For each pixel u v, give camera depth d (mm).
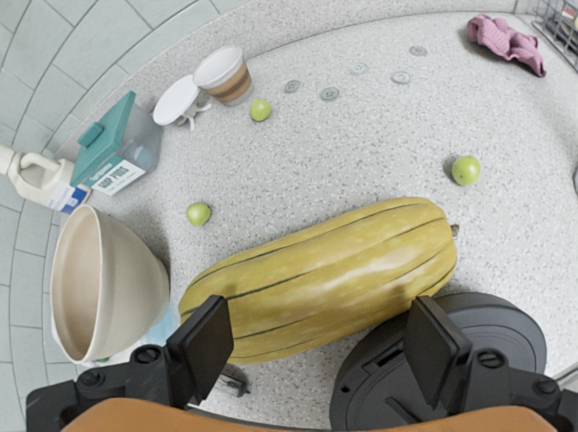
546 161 136
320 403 150
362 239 115
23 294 308
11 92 207
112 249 153
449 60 205
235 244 224
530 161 144
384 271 106
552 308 103
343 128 223
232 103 287
